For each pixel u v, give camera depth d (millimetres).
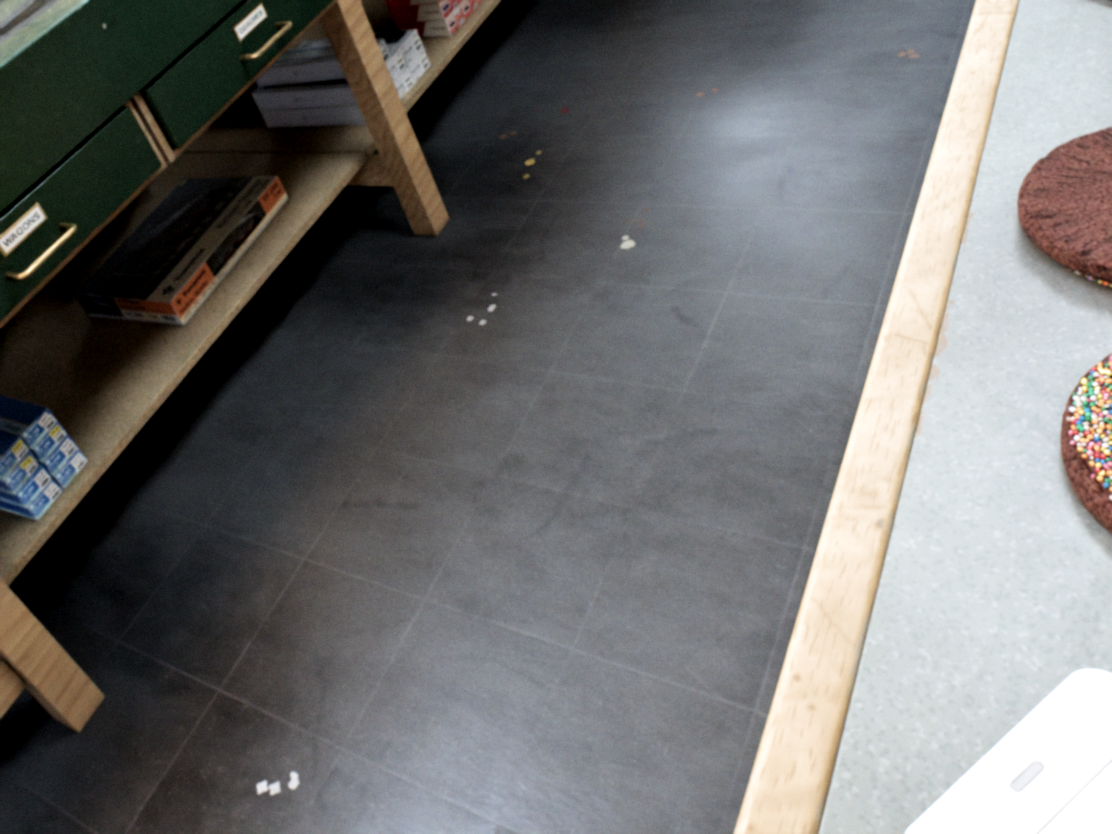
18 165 1310
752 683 1174
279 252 1951
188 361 1781
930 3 2132
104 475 1936
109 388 1804
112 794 1381
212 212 2059
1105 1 437
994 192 373
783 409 1459
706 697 1181
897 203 1701
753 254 1736
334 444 1761
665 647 1247
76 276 2195
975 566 269
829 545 290
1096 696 222
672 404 1545
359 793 1250
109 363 1869
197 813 1311
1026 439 292
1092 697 222
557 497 1489
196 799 1327
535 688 1270
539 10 2840
